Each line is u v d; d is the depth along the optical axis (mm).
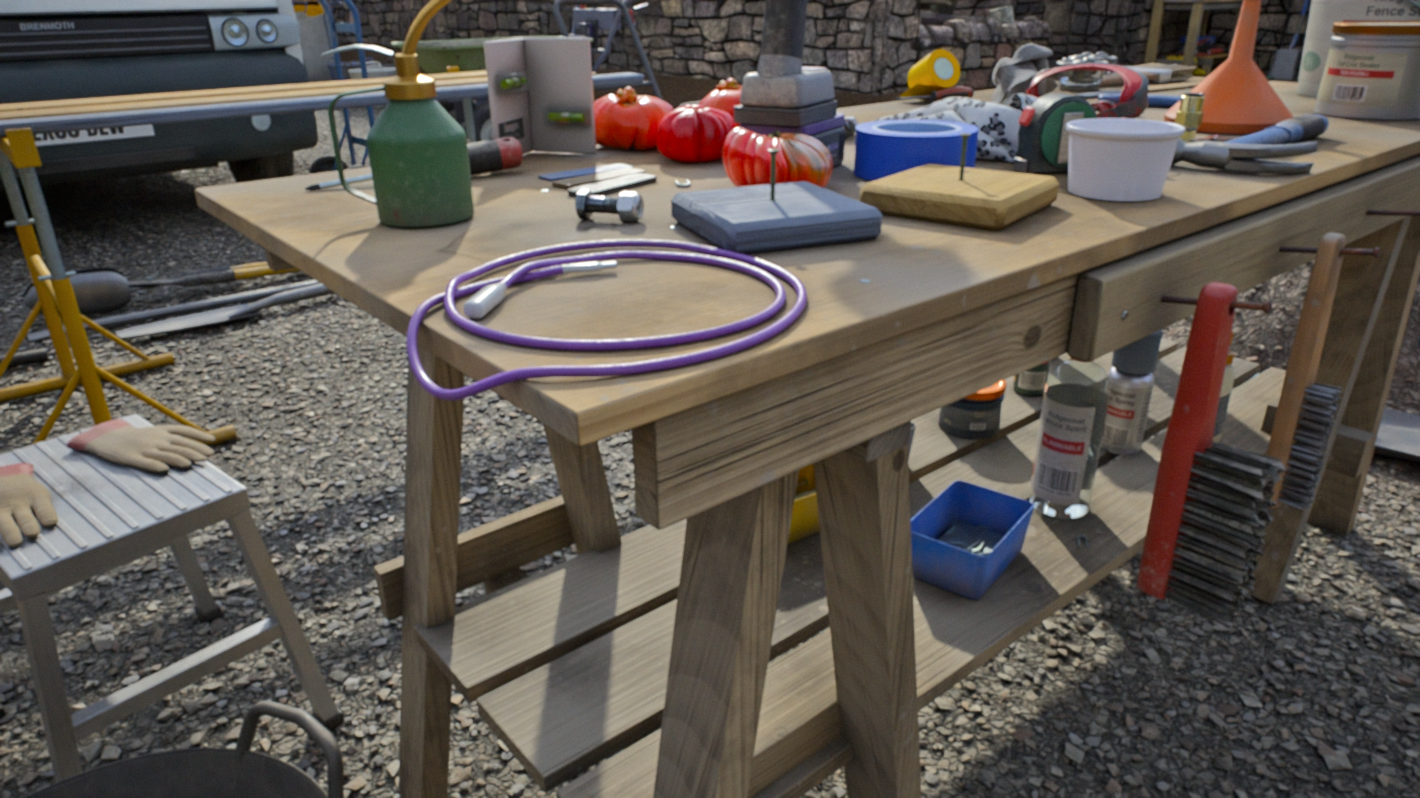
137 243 3963
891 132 885
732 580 651
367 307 603
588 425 424
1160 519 775
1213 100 1161
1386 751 1277
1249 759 1268
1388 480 1967
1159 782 1228
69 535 1079
